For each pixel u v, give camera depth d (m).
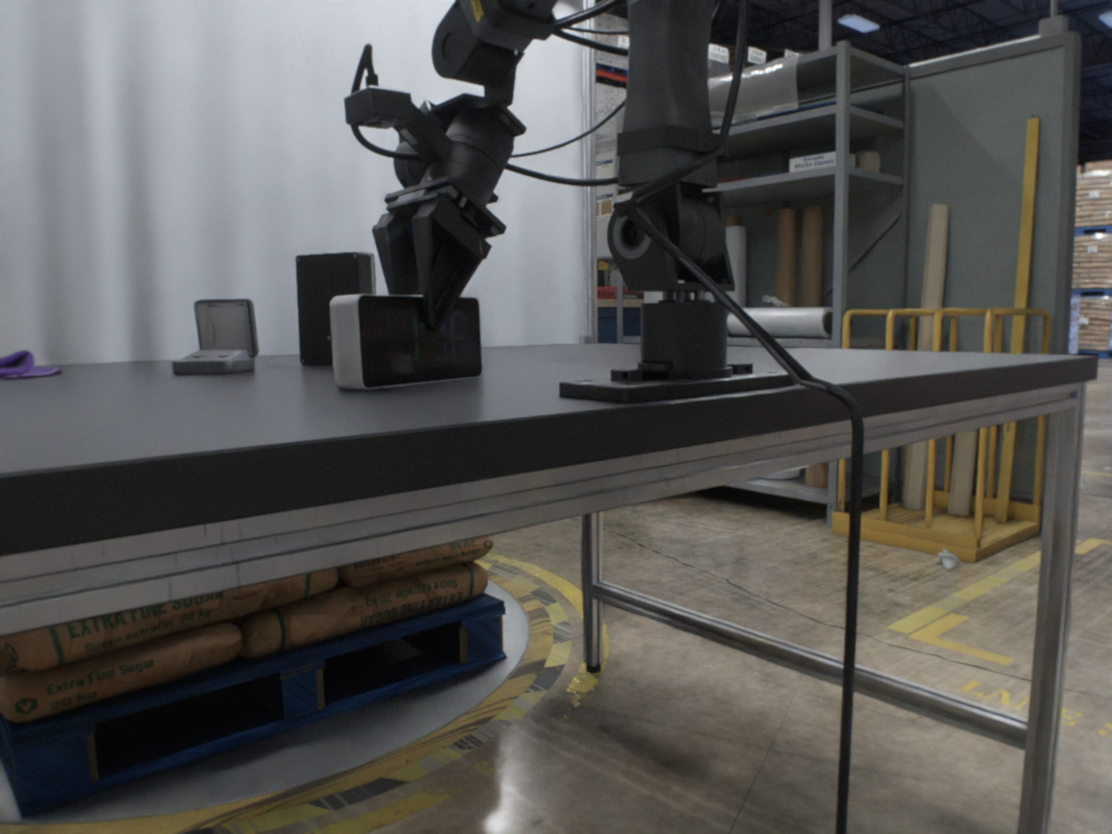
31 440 0.396
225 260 1.345
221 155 1.326
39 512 0.316
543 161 1.751
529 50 1.700
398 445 0.417
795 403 0.637
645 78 0.589
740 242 3.783
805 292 3.532
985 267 3.138
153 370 1.001
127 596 0.349
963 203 3.179
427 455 0.428
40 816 1.330
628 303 4.093
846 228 3.049
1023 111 2.976
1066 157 2.876
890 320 2.881
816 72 3.215
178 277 1.298
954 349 3.211
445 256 0.725
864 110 3.077
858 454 0.512
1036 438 3.050
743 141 3.510
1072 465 1.094
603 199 4.690
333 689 1.780
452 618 1.876
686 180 0.592
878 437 0.746
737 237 3.777
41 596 0.329
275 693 1.651
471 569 1.940
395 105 0.684
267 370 0.963
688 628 1.656
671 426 0.548
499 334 1.717
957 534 2.735
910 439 0.784
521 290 1.731
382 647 2.059
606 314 4.057
